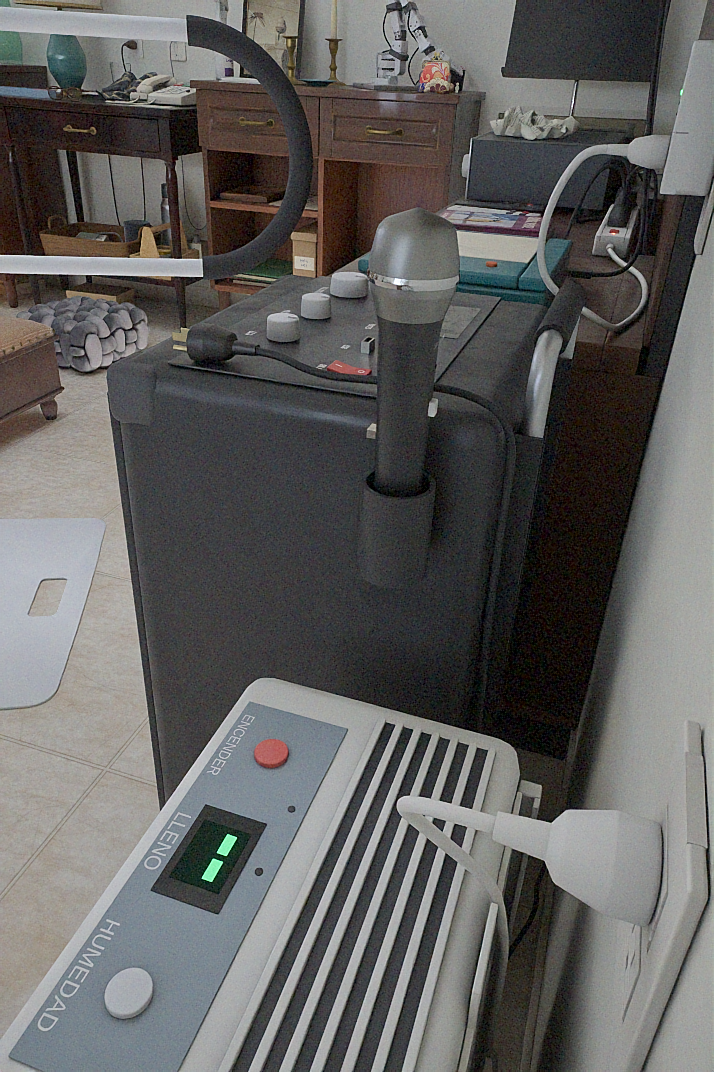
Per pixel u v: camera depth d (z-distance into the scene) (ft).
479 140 5.224
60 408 7.506
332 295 2.629
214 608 2.289
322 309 2.362
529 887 3.310
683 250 2.637
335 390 1.886
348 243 9.357
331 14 8.401
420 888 1.425
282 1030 1.214
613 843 0.844
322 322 2.357
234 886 1.415
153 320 10.070
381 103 7.707
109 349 8.315
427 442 1.816
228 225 9.290
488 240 3.464
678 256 2.650
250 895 1.401
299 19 8.485
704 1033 0.651
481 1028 2.208
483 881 1.307
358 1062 1.181
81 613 4.769
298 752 1.690
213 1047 1.195
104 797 3.627
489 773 1.644
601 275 3.389
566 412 3.018
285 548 2.099
